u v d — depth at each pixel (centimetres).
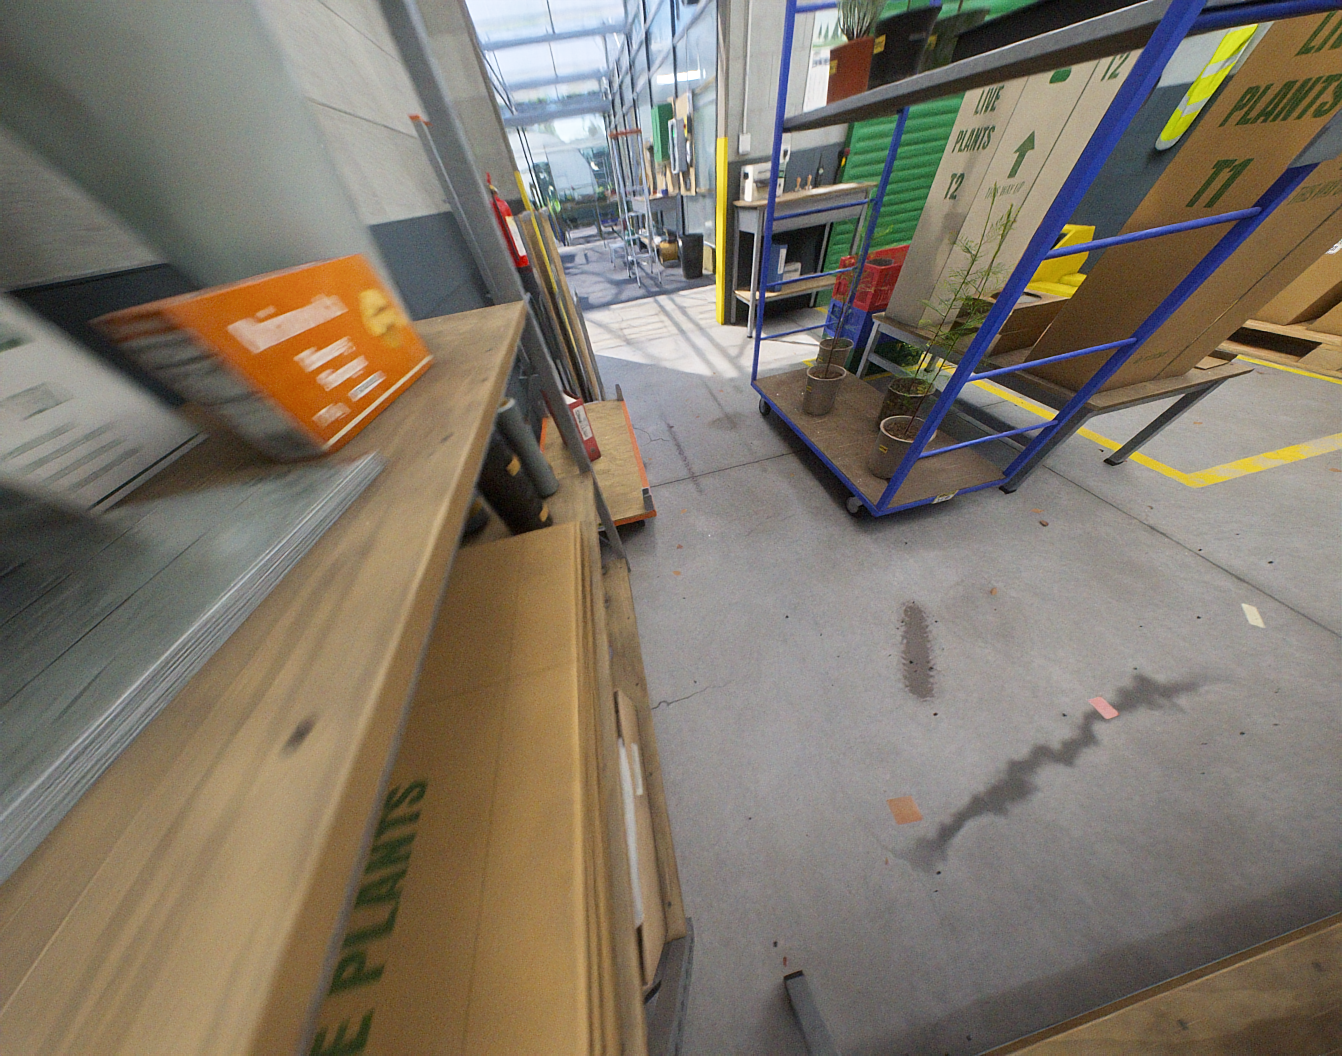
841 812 80.3
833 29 210.2
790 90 225.8
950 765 83.8
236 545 18.4
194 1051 7.7
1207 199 81.3
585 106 882.2
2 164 32.8
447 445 26.0
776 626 113.8
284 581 17.8
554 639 47.9
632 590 130.6
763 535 141.7
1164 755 80.4
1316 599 99.7
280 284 24.5
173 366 20.9
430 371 38.6
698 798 85.2
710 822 81.9
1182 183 84.0
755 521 147.7
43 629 15.8
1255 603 100.9
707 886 74.7
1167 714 85.6
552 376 70.6
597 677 52.1
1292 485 127.6
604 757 45.5
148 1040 7.9
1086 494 136.3
